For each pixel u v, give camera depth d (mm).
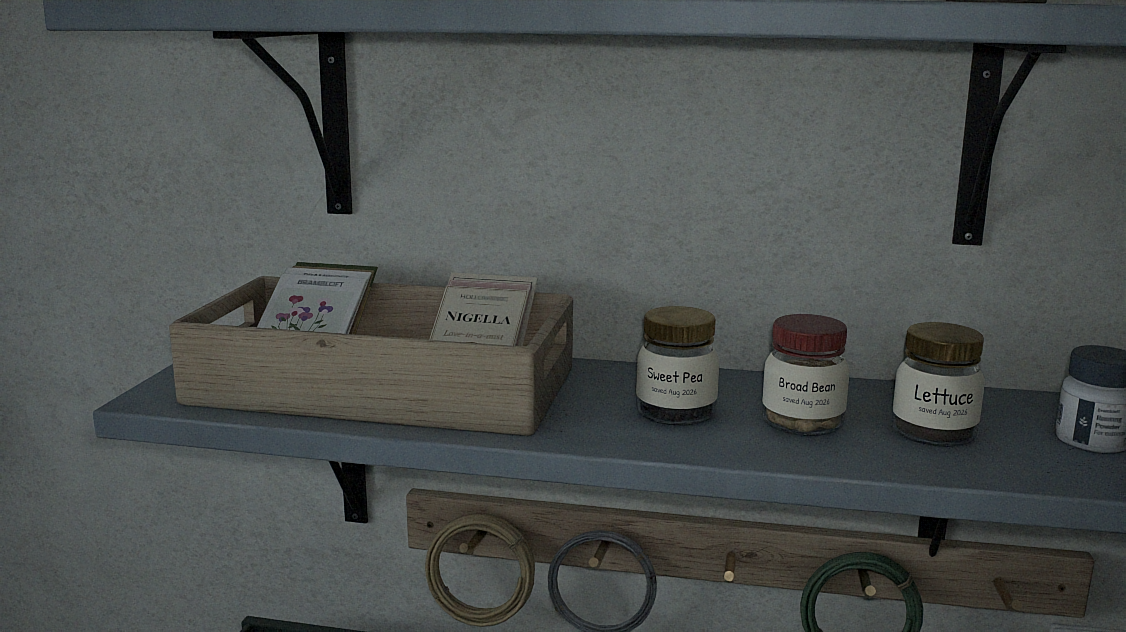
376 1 691
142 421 819
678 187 907
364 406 805
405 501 1047
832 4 636
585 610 1041
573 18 669
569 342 907
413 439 779
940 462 747
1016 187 852
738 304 925
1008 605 868
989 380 900
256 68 952
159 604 1146
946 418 762
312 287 923
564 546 989
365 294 925
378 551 1070
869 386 897
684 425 810
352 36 926
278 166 974
